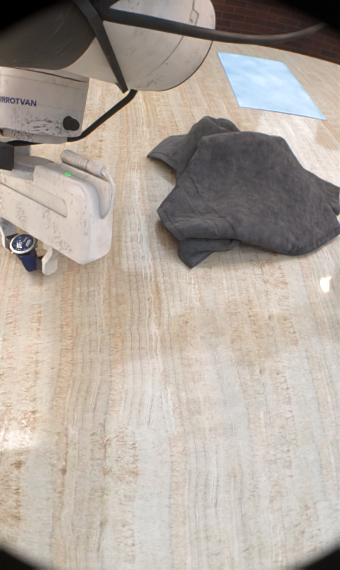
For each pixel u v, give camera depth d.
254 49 0.779
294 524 0.212
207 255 0.342
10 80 0.174
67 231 0.238
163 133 0.472
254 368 0.281
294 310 0.319
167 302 0.310
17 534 0.190
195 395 0.263
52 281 0.310
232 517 0.214
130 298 0.308
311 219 0.361
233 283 0.330
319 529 0.209
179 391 0.264
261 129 0.512
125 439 0.239
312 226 0.359
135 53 0.131
